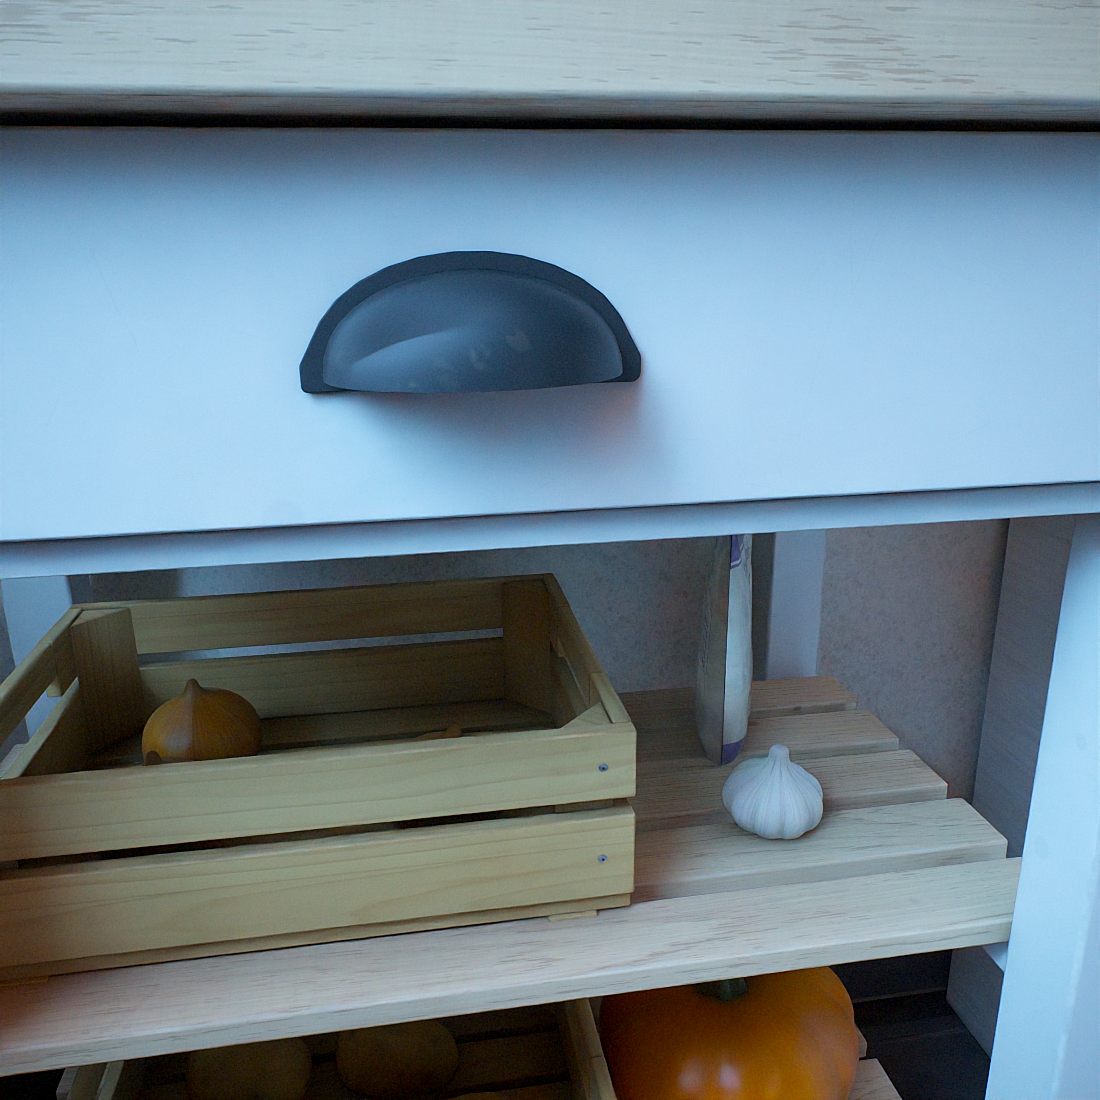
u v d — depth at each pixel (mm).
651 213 285
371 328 265
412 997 411
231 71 237
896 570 844
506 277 274
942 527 839
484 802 428
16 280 263
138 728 617
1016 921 444
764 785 513
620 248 286
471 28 243
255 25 235
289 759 409
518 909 453
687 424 306
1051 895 418
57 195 258
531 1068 665
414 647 638
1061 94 273
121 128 256
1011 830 848
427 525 310
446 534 312
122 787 398
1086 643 387
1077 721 395
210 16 233
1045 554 781
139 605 599
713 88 257
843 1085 591
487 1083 654
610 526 320
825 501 330
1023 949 440
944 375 315
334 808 417
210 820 409
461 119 276
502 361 264
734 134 282
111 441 279
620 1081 594
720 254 292
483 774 424
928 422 319
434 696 650
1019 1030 447
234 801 408
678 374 301
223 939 427
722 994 609
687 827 530
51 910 409
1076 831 399
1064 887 409
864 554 834
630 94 254
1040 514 346
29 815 395
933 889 475
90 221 261
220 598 607
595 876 450
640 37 250
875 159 291
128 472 282
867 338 307
